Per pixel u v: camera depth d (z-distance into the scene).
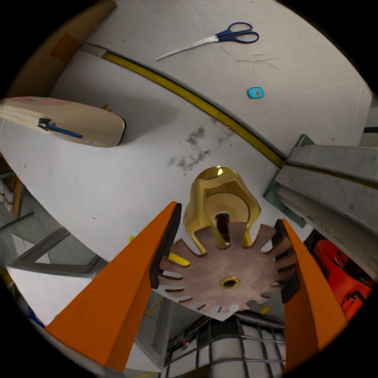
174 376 0.841
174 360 0.993
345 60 0.203
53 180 0.280
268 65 0.228
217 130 0.254
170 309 0.651
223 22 0.213
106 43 0.227
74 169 0.274
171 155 0.264
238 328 0.971
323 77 0.221
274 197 0.257
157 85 0.244
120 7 0.206
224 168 0.086
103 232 0.294
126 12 0.210
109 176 0.274
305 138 0.237
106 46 0.229
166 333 0.522
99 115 0.164
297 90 0.233
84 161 0.271
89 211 0.288
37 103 0.125
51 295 0.306
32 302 0.333
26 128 0.262
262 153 0.271
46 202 0.290
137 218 0.285
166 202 0.278
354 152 0.113
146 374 1.649
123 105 0.251
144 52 0.232
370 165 0.089
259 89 0.232
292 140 0.250
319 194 0.141
